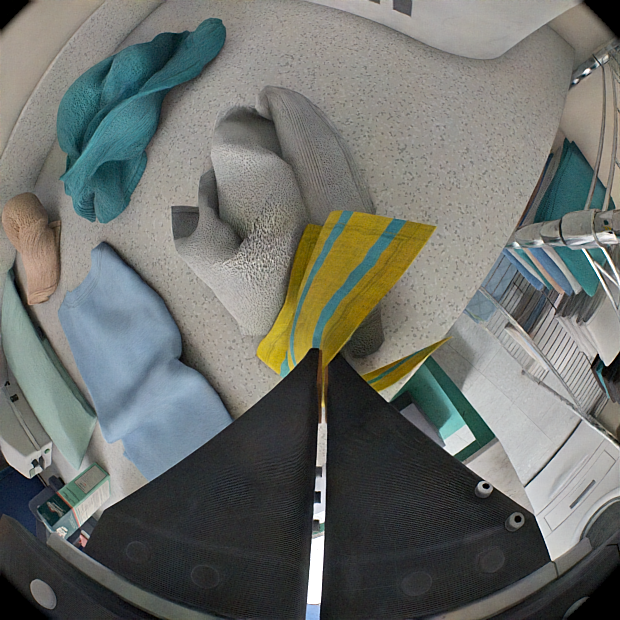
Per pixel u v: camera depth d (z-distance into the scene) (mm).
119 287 252
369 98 200
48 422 313
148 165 238
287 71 205
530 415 1053
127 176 237
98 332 256
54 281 269
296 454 52
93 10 116
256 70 209
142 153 232
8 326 304
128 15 175
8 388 312
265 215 142
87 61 195
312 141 202
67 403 287
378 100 199
